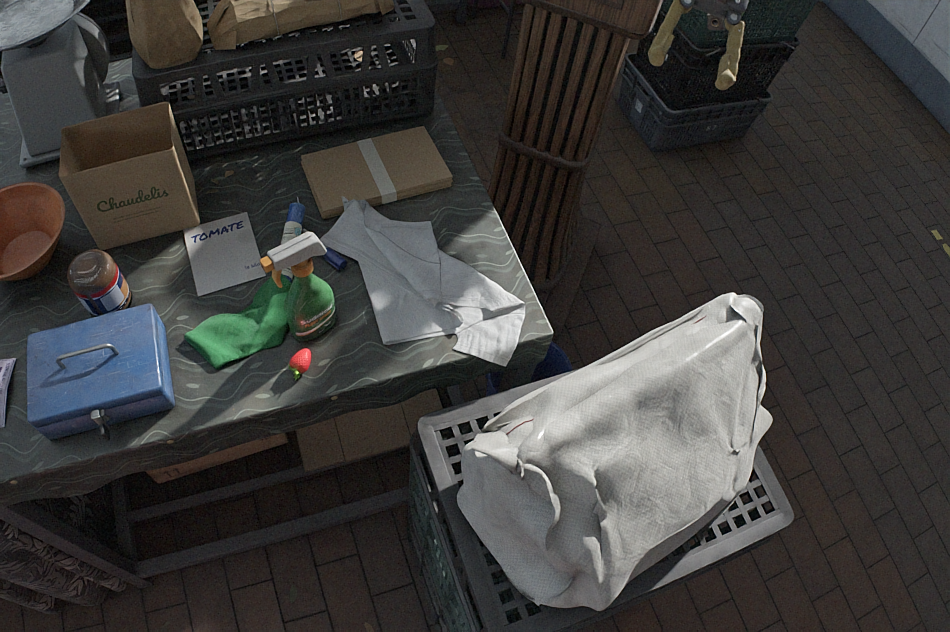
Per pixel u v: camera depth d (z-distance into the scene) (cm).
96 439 93.3
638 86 263.4
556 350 184.2
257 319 105.5
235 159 126.0
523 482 84.4
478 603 93.7
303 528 163.4
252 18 106.3
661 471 85.8
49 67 107.5
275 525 162.9
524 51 145.6
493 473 86.4
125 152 110.1
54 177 119.4
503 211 191.1
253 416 98.8
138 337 95.0
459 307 112.5
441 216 123.2
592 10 127.8
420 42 120.7
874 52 348.6
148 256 111.8
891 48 335.6
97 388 89.9
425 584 169.5
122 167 98.2
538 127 163.7
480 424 122.8
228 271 111.6
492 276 117.2
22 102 109.8
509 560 93.4
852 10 353.5
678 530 88.2
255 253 114.1
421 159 127.3
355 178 122.9
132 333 95.3
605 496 82.9
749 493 107.1
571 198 178.8
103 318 96.0
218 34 107.8
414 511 144.4
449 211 124.1
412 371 105.6
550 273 199.2
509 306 112.6
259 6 106.8
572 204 182.7
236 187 122.1
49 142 118.1
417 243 117.9
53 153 119.8
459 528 99.4
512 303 112.9
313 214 120.5
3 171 119.1
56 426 89.2
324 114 127.7
